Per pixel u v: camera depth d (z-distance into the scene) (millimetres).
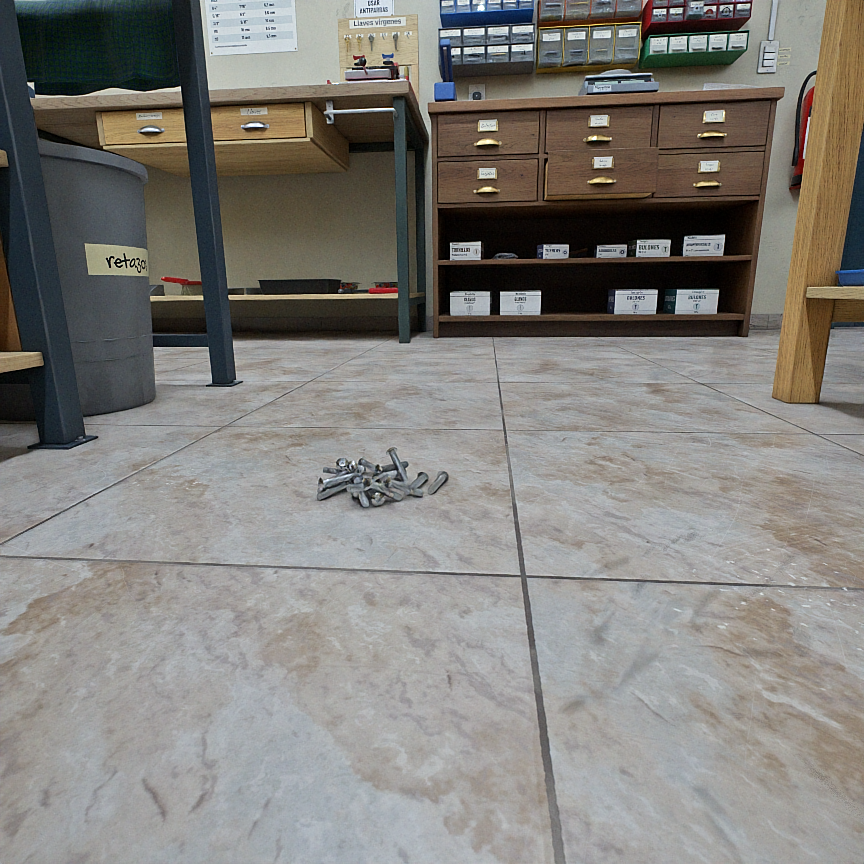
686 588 385
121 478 627
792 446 721
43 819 221
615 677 298
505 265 2425
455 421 878
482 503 542
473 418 897
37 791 234
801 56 2365
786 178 2480
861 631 335
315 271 2779
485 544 455
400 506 537
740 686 291
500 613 358
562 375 1325
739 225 2283
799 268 947
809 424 834
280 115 2003
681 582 393
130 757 251
